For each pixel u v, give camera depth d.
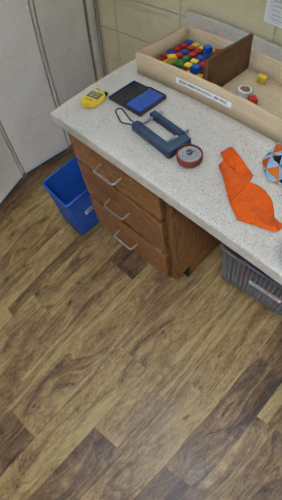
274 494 1.174
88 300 1.492
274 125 0.909
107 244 1.622
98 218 1.506
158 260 1.358
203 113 0.988
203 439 1.269
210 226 0.822
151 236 1.218
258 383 1.389
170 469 1.200
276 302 1.440
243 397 1.359
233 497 1.162
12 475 1.093
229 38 1.118
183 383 1.368
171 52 1.073
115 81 1.042
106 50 1.610
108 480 1.151
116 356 1.394
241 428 1.299
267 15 0.972
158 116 0.934
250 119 0.945
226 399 1.351
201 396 1.349
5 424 1.195
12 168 1.633
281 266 0.783
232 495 1.166
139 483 1.160
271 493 1.176
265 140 0.955
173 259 1.305
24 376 1.305
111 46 1.562
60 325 1.428
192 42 1.116
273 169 0.884
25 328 1.402
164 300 1.523
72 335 1.414
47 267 1.544
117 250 1.612
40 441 1.188
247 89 1.017
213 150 0.922
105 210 1.357
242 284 1.518
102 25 1.472
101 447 1.213
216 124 0.970
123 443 1.232
